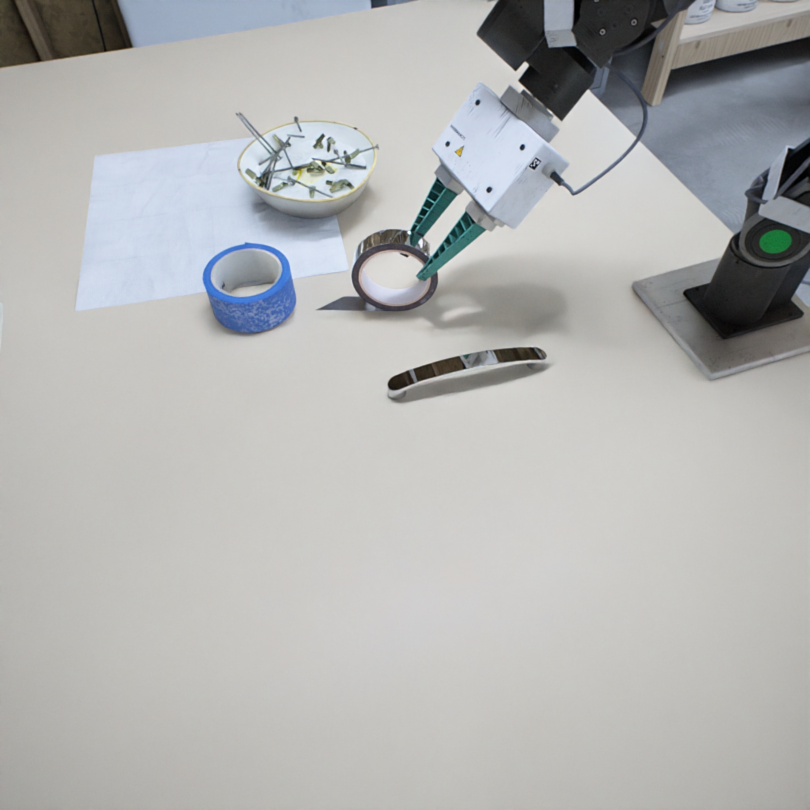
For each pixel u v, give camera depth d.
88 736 0.524
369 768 0.505
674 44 2.541
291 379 0.739
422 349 0.762
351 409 0.711
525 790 0.494
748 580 0.586
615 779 0.497
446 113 1.069
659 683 0.536
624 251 0.855
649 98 2.716
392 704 0.531
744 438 0.676
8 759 0.517
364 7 2.073
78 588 0.597
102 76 1.161
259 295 0.754
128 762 0.512
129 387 0.738
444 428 0.693
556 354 0.752
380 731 0.519
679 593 0.580
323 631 0.567
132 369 0.754
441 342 0.768
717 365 0.722
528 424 0.693
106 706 0.537
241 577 0.599
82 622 0.579
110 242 0.890
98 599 0.591
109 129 1.060
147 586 0.596
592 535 0.615
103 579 0.602
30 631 0.576
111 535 0.628
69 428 0.706
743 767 0.501
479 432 0.689
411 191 0.947
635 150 0.990
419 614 0.574
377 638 0.562
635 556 0.602
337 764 0.507
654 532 0.616
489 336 0.772
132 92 1.128
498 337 0.770
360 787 0.497
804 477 0.648
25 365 0.761
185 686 0.544
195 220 0.915
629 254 0.852
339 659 0.553
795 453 0.664
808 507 0.628
